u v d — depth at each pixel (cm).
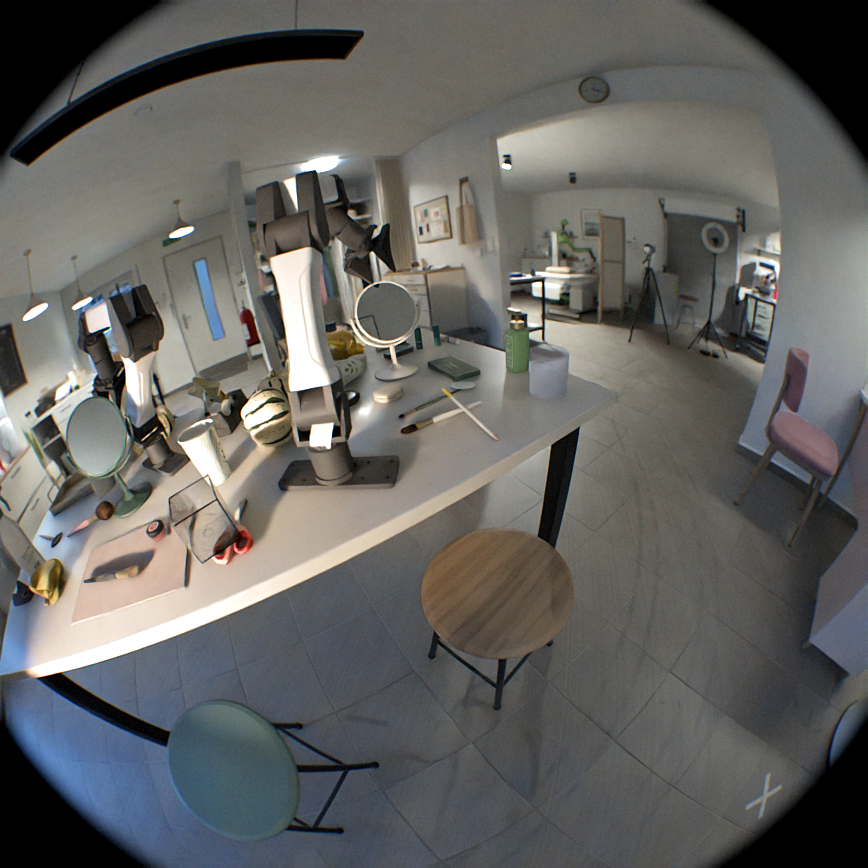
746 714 36.1
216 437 48.7
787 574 69.0
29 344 136.8
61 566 28.4
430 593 61.4
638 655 72.8
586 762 48.4
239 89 78.1
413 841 33.6
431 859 27.7
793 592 60.9
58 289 187.3
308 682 79.5
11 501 78.4
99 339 43.0
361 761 57.0
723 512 110.1
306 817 37.5
